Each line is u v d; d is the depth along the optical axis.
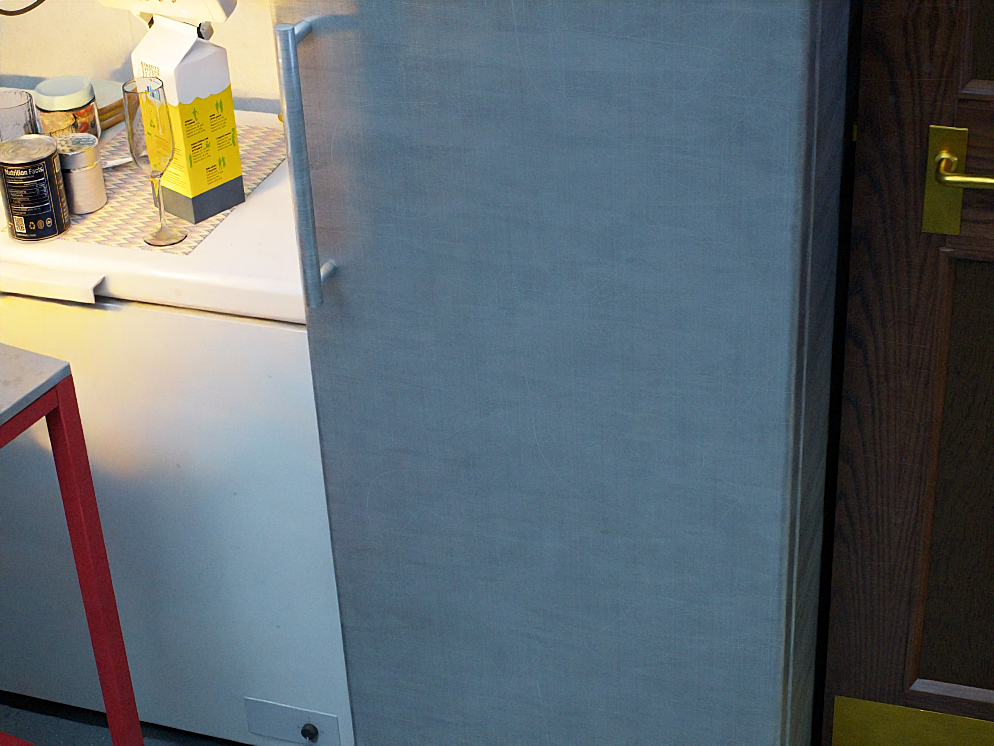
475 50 2.011
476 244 2.137
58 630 2.841
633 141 2.004
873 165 2.179
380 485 2.368
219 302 2.406
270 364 2.436
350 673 2.559
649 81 1.962
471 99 2.043
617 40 1.950
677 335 2.109
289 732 2.781
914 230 2.205
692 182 2.005
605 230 2.071
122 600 2.759
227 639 2.726
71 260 2.458
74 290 2.433
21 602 2.837
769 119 1.938
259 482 2.548
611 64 1.967
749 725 2.367
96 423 2.594
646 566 2.292
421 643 2.485
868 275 2.254
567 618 2.377
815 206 2.057
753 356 2.090
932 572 2.459
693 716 2.391
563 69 1.988
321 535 2.559
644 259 2.073
